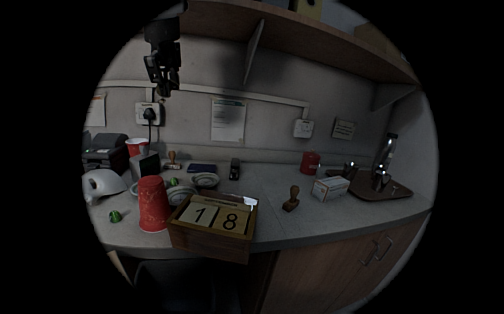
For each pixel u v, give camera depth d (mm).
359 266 573
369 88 817
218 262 1040
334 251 464
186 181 530
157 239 296
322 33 415
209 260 764
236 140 741
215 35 540
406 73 516
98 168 426
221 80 638
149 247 276
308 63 693
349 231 407
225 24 444
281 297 507
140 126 623
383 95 784
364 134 928
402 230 566
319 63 704
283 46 577
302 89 734
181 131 675
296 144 838
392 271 800
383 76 661
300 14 369
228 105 674
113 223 302
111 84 515
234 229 271
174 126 660
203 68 604
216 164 705
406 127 825
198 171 598
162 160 661
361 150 970
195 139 702
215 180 544
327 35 420
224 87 651
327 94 773
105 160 426
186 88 600
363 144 955
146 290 630
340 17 636
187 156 705
